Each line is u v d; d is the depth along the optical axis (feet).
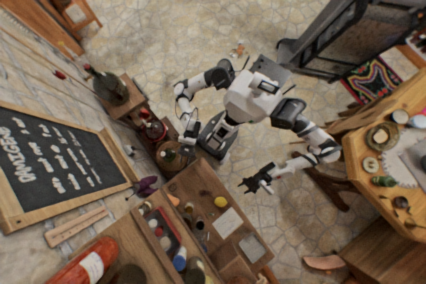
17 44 2.414
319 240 5.638
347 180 4.521
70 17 6.489
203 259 2.018
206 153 6.169
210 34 6.986
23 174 1.212
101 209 1.731
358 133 3.714
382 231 5.109
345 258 5.114
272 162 2.450
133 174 2.776
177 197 3.400
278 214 5.789
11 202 1.011
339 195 5.524
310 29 5.278
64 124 2.086
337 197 5.514
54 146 1.691
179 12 7.181
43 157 1.476
